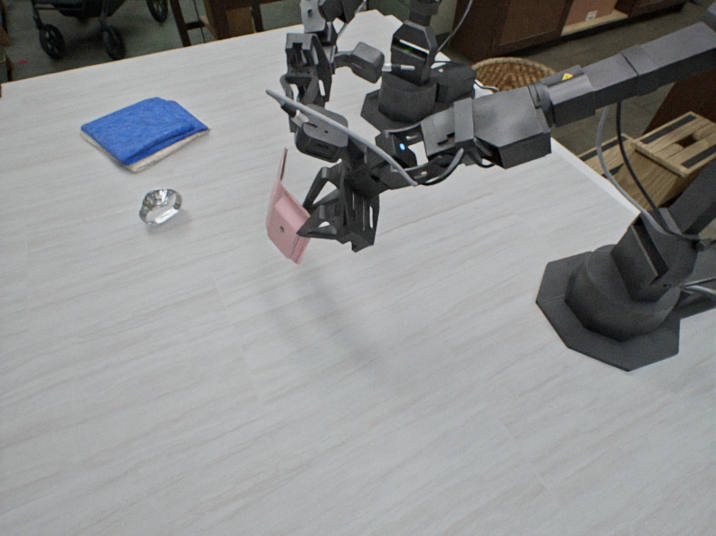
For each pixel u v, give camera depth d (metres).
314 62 0.598
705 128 1.628
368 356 0.615
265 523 0.485
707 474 0.522
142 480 0.511
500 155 0.421
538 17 2.669
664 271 0.538
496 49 2.675
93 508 0.492
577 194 0.834
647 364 0.605
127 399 0.572
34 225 0.766
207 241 0.747
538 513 0.494
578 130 2.368
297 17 3.234
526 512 0.495
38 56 2.815
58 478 0.511
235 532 0.479
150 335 0.632
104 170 0.862
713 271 0.649
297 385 0.587
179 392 0.579
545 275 0.698
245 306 0.665
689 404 0.576
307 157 0.895
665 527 0.487
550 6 2.654
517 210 0.804
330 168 0.526
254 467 0.521
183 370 0.598
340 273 0.707
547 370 0.605
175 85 1.066
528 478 0.517
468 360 0.613
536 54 2.913
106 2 2.581
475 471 0.522
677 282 0.533
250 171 0.865
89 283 0.689
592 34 3.114
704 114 1.779
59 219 0.776
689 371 0.606
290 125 0.600
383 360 0.611
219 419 0.557
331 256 0.729
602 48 2.979
